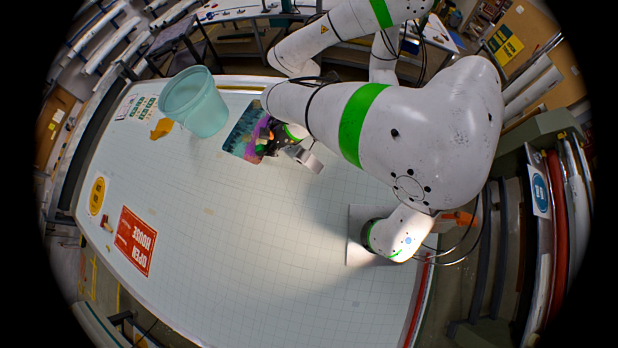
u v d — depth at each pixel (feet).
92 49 3.396
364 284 1.912
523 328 1.379
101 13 2.831
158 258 1.958
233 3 5.552
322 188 2.366
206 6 5.745
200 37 9.381
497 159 3.724
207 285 1.879
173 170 2.487
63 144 2.927
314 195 2.335
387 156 0.496
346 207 2.272
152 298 1.694
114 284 3.781
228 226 2.188
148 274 1.838
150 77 8.157
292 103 1.041
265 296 1.867
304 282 1.941
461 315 3.626
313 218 2.229
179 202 2.295
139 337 2.567
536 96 2.128
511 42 4.581
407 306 1.756
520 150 2.896
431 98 0.415
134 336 2.529
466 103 0.358
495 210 4.890
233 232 2.161
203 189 2.371
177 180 2.423
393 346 1.539
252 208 2.278
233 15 4.916
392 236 1.366
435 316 3.772
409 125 0.426
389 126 0.474
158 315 1.604
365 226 2.063
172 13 6.516
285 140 1.928
